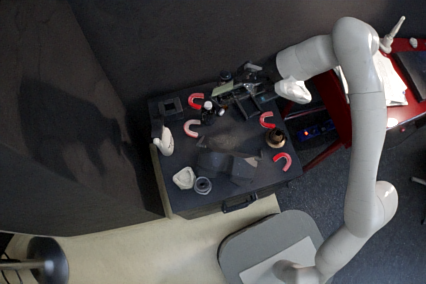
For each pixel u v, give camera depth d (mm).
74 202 475
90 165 452
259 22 717
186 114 889
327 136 1500
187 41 716
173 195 788
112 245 1226
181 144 849
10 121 205
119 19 545
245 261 962
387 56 838
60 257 1145
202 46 758
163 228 1280
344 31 313
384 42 820
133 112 995
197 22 652
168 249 1240
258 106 884
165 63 781
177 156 834
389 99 720
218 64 875
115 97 806
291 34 810
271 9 670
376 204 355
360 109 347
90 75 563
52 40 344
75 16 470
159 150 839
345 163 1440
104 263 1183
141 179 911
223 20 672
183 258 1226
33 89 271
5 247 1025
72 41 451
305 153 1456
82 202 492
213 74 926
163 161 826
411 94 775
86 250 1200
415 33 927
